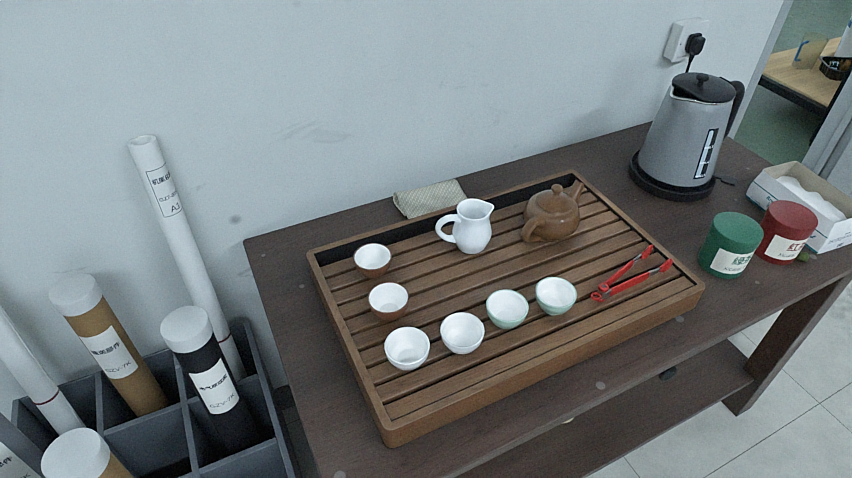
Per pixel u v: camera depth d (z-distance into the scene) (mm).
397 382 722
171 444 1034
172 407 979
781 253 949
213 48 794
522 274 874
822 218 963
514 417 739
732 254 901
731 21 1292
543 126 1220
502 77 1079
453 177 1190
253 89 861
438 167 1151
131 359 923
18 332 868
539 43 1068
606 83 1227
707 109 986
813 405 1461
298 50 855
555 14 1041
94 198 851
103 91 761
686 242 1008
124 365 914
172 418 989
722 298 906
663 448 1367
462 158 1167
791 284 932
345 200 1091
